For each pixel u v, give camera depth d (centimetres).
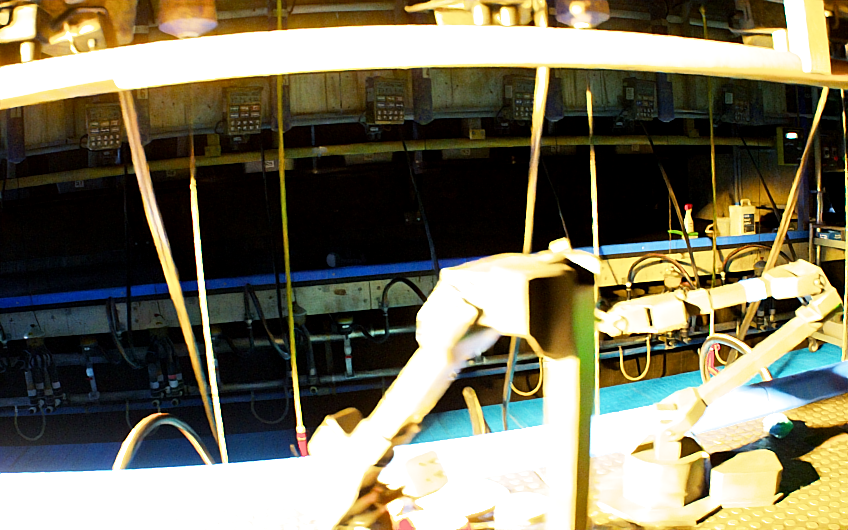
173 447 329.8
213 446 331.5
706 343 181.3
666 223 568.4
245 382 350.6
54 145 311.9
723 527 81.3
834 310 80.8
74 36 94.2
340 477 55.5
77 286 374.0
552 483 43.1
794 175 437.6
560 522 43.2
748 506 85.3
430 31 86.1
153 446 330.4
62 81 75.5
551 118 350.6
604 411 356.3
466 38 86.9
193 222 495.4
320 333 366.1
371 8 334.3
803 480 90.2
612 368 426.3
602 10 114.2
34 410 298.2
